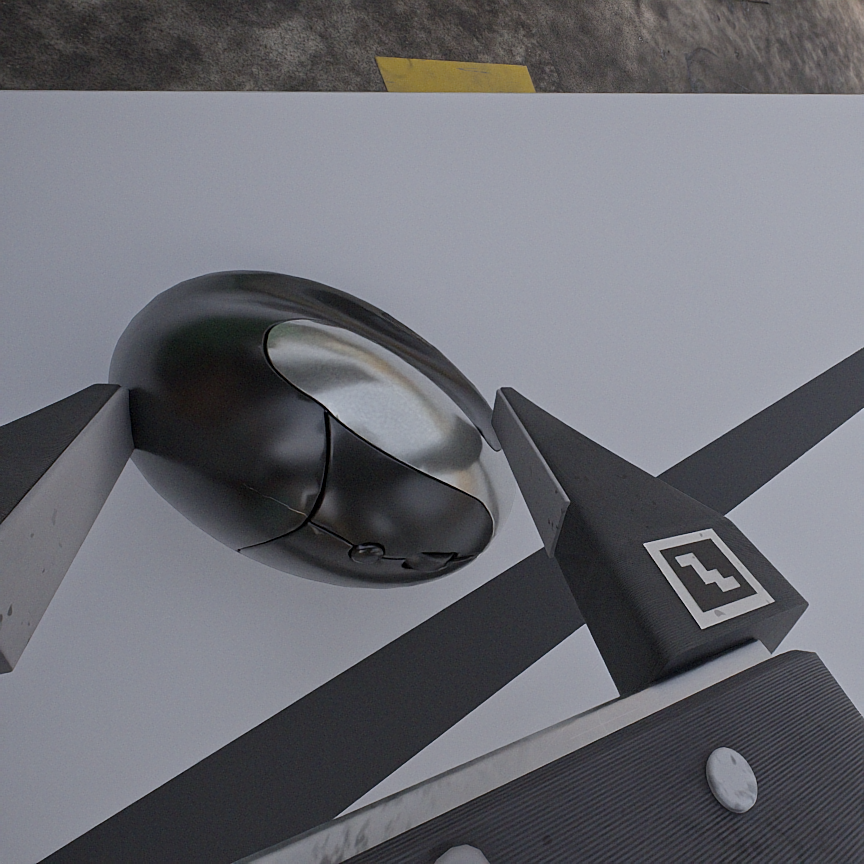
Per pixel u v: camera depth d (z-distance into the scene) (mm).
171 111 124
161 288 119
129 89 646
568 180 191
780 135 275
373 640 137
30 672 101
